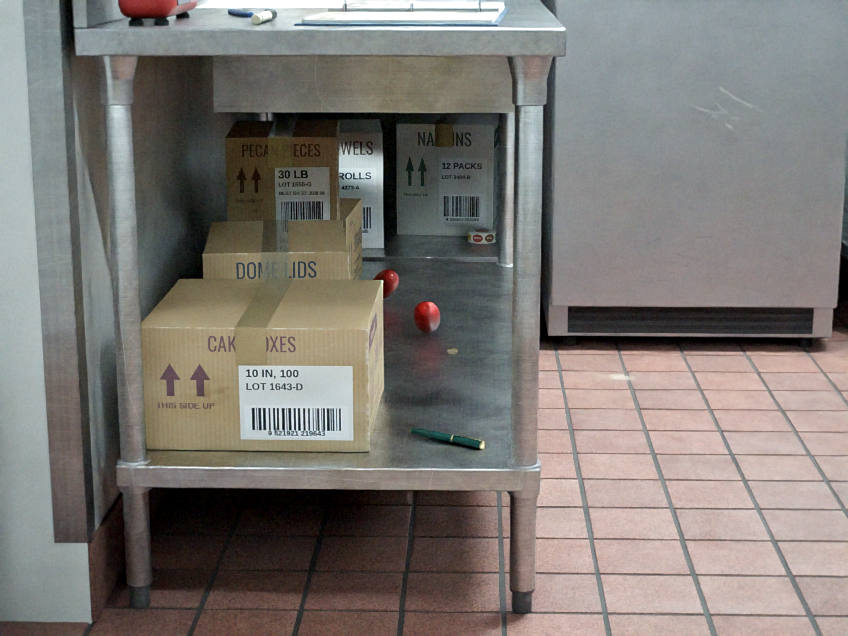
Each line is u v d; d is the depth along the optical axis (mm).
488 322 3342
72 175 2323
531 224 2339
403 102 2932
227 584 2605
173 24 2355
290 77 2928
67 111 2292
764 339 4174
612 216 3952
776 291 3981
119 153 2335
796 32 3832
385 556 2721
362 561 2699
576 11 3839
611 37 3850
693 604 2524
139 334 2411
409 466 2438
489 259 4018
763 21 3829
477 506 2967
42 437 2394
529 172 2321
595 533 2824
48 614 2461
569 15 3842
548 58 2283
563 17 3843
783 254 3959
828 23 3825
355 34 2259
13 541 2435
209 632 2425
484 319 3368
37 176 2300
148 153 2868
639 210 3946
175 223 3130
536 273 2361
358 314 2548
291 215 3189
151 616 2483
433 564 2687
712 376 3824
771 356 4005
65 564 2440
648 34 3846
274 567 2675
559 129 3906
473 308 3467
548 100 4134
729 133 3894
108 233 2560
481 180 4256
